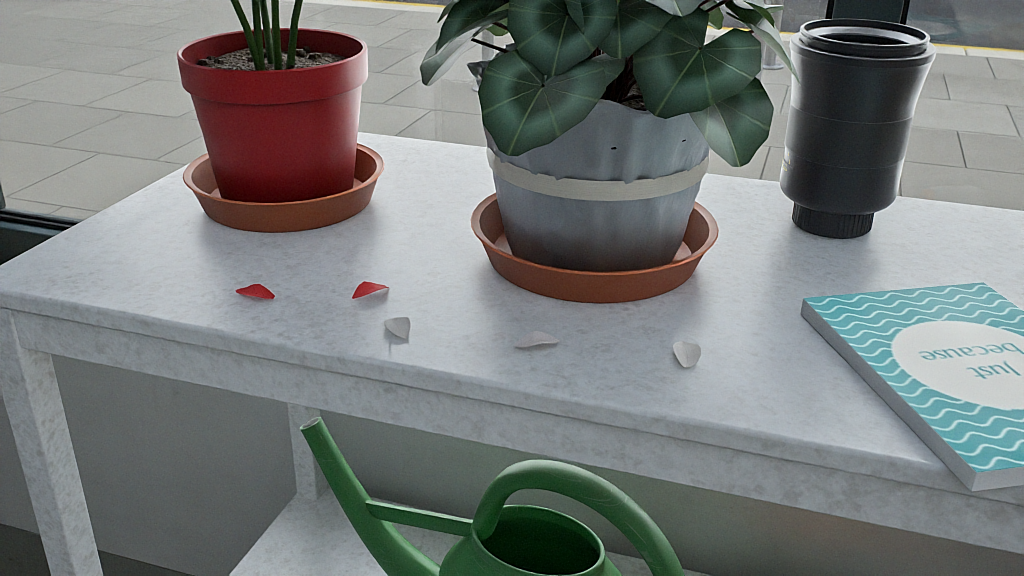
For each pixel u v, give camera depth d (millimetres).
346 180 713
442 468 1074
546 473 740
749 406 498
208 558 1268
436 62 594
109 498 1279
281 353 552
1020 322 557
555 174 562
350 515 857
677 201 589
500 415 527
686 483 508
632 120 535
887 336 541
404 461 1087
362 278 622
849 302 576
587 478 735
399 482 1103
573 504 1038
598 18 509
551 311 586
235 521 1220
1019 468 437
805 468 482
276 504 1183
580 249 589
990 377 504
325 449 845
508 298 600
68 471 686
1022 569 904
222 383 582
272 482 1169
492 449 1040
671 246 611
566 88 498
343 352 541
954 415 473
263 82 632
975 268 646
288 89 638
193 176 717
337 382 554
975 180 2964
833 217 679
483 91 507
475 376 520
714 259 654
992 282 627
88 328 598
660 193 569
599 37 503
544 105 497
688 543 1012
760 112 544
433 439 1060
